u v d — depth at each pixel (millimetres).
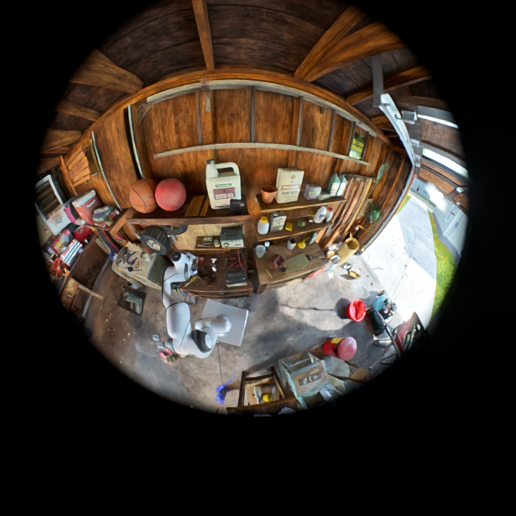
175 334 138
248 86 389
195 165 714
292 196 725
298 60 306
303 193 860
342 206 1294
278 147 575
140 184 432
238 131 644
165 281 360
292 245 1131
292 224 952
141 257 851
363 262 1390
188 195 830
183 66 292
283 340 622
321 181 975
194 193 831
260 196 802
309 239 1208
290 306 1069
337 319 682
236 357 419
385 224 1037
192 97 455
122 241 873
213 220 528
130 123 335
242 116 592
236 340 418
